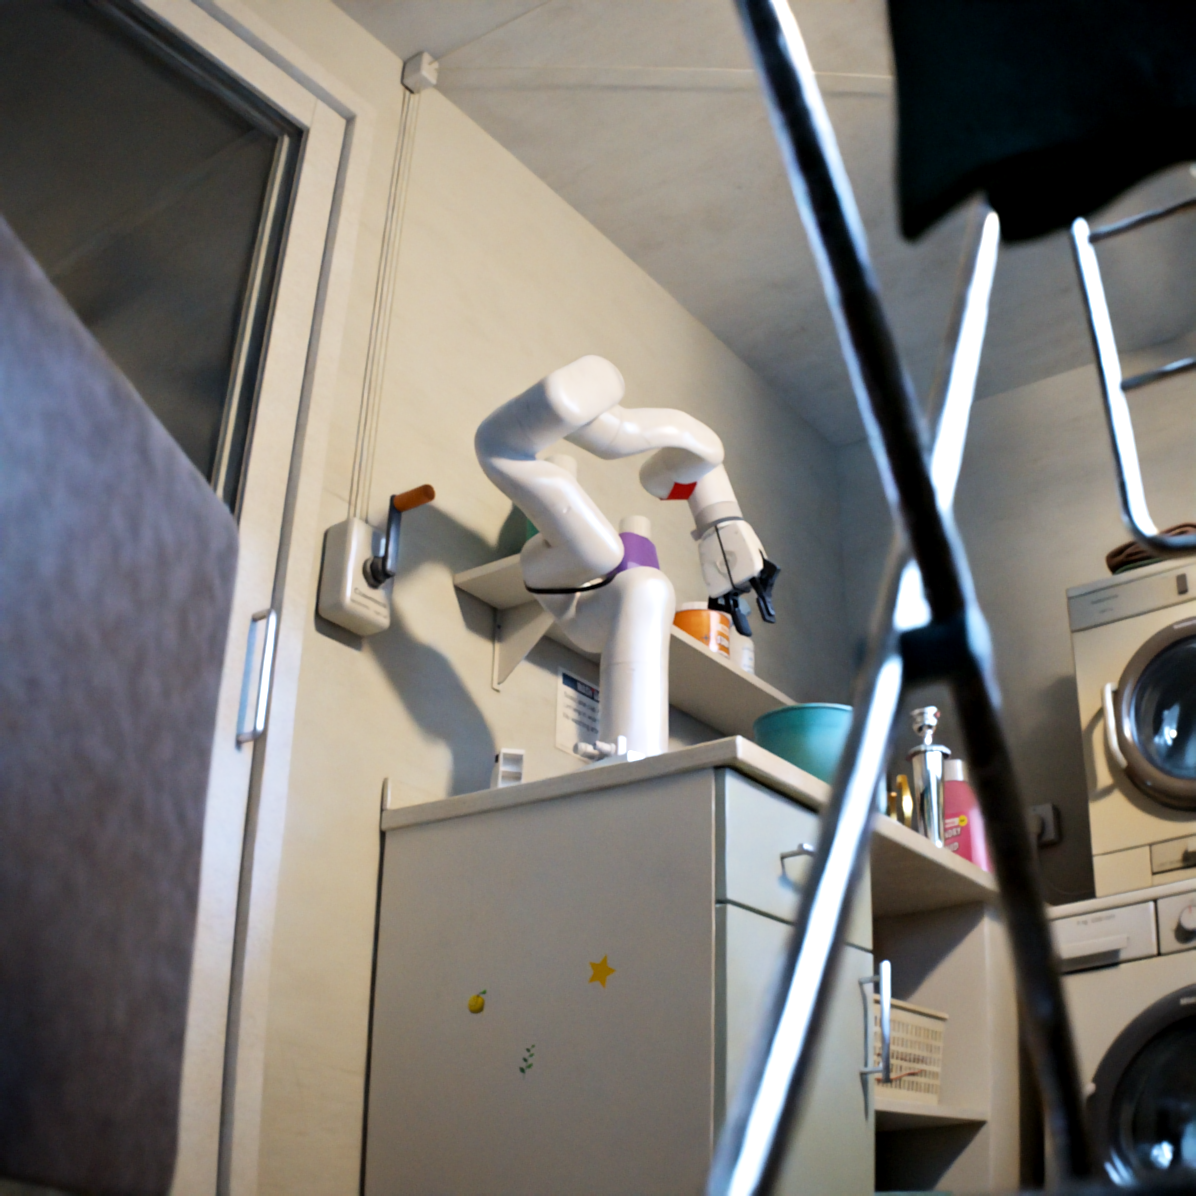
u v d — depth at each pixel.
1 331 0.600
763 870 1.727
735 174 2.848
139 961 0.688
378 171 2.436
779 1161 0.317
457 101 2.681
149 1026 0.691
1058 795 3.016
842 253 0.459
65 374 0.661
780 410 3.544
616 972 1.691
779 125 0.467
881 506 3.614
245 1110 1.675
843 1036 1.790
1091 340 0.798
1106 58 0.397
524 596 2.346
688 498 2.308
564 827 1.830
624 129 2.742
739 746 1.713
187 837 0.763
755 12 0.465
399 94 2.548
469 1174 1.696
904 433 0.456
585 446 2.149
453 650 2.275
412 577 2.240
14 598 0.599
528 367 2.664
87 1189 0.606
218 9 2.182
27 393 0.621
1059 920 2.321
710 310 3.263
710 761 1.728
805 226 2.985
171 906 0.733
